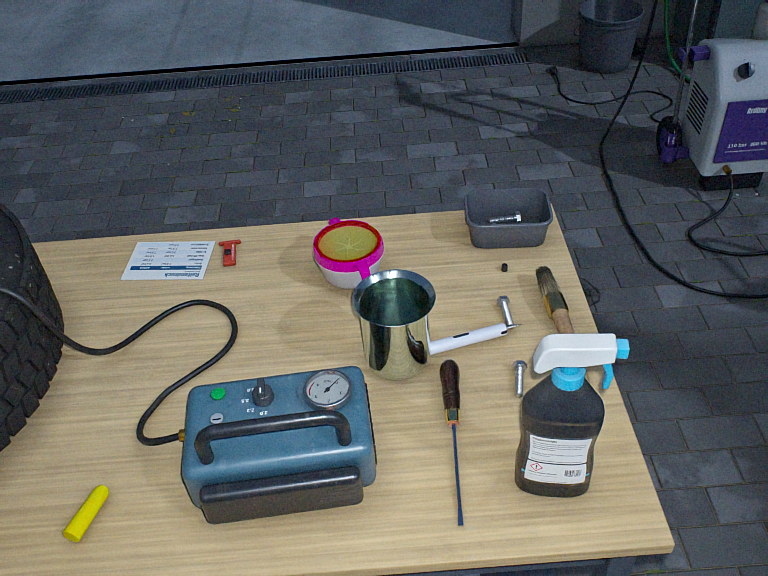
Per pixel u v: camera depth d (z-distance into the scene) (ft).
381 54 11.938
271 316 4.133
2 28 13.522
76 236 8.920
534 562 3.076
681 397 6.685
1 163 10.181
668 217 8.550
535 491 3.209
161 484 3.382
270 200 9.217
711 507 5.905
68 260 4.588
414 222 4.675
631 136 9.815
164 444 3.542
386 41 12.271
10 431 3.511
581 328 3.940
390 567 3.044
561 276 4.241
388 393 3.692
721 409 6.566
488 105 10.597
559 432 2.921
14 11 14.074
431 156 9.736
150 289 4.352
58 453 3.538
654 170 9.245
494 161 9.567
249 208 9.118
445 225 4.636
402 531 3.148
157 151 10.185
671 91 10.602
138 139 10.469
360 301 3.601
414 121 10.389
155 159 10.041
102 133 10.616
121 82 11.728
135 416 3.674
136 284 4.391
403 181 9.354
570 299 4.102
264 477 3.100
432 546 3.092
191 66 11.997
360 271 4.013
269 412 3.251
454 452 3.381
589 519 3.141
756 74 8.031
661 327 7.316
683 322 7.348
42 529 3.248
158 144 10.325
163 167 9.887
